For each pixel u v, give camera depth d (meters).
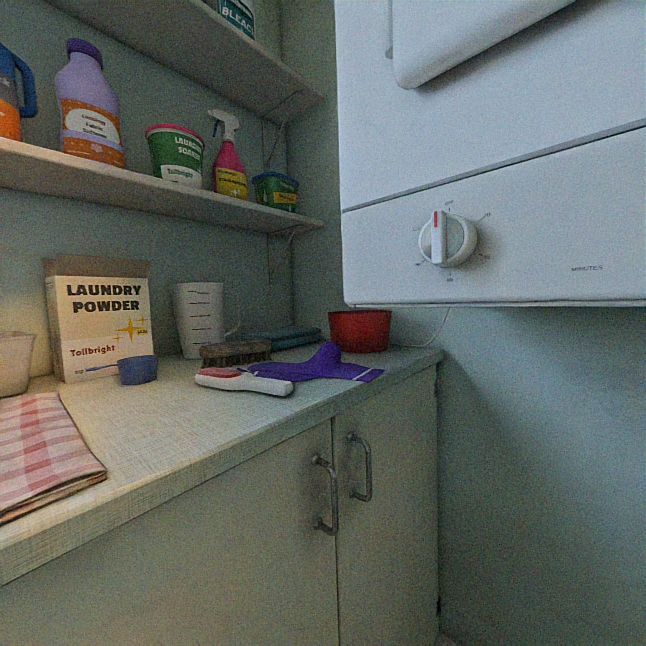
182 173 0.650
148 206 0.697
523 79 0.201
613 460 0.547
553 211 0.193
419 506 0.675
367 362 0.612
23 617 0.192
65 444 0.283
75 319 0.538
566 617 0.615
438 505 0.789
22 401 0.400
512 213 0.208
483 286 0.224
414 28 0.218
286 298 1.102
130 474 0.240
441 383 0.758
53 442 0.284
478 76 0.219
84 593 0.216
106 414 0.373
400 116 0.263
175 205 0.696
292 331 0.840
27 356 0.470
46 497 0.209
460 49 0.205
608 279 0.178
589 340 0.557
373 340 0.707
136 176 0.554
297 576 0.382
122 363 0.496
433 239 0.217
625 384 0.529
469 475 0.727
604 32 0.174
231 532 0.307
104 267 0.562
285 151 1.084
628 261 0.171
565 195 0.188
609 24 0.172
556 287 0.195
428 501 0.715
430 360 0.669
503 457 0.673
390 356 0.663
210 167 0.868
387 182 0.277
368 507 0.509
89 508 0.206
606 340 0.541
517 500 0.660
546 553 0.630
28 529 0.185
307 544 0.395
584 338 0.562
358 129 0.294
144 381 0.511
